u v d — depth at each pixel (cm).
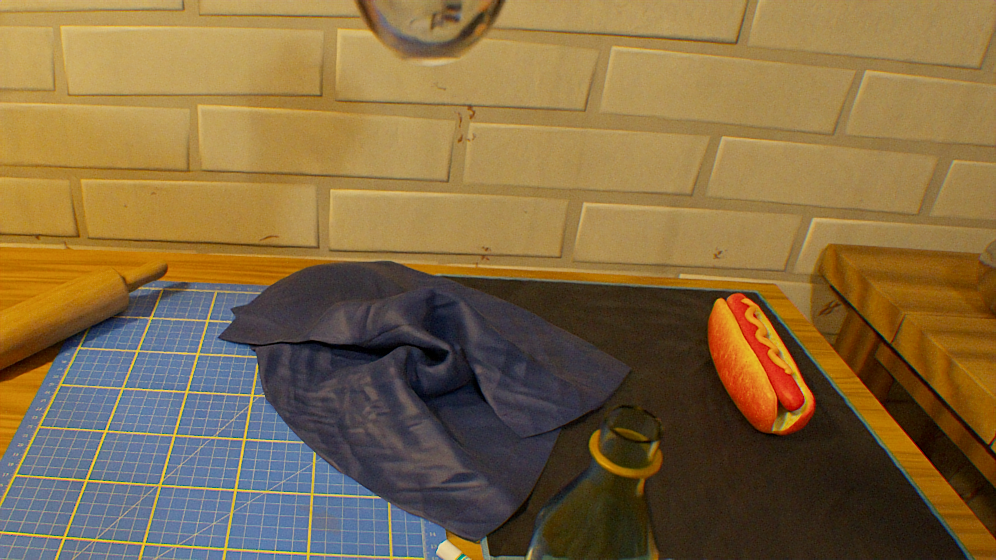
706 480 52.6
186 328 66.3
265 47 68.7
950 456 91.4
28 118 72.7
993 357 57.9
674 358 65.3
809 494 51.5
